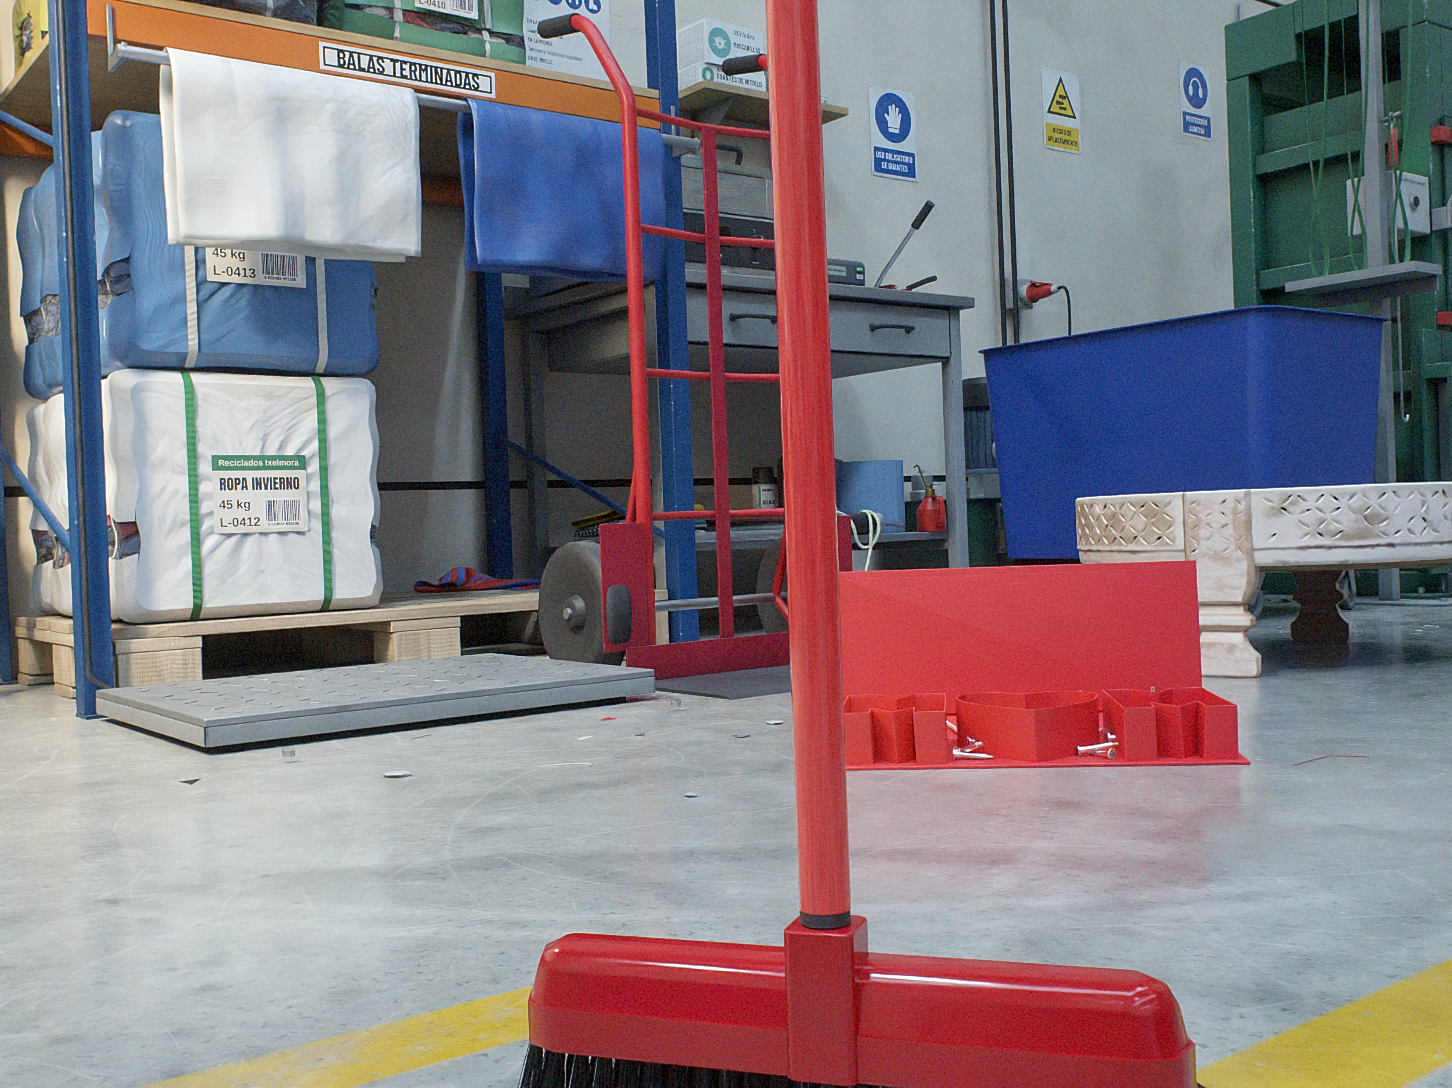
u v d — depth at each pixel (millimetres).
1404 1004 792
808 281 585
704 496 4231
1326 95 3909
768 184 3624
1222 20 5875
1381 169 3860
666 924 1007
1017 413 3912
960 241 4912
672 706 2233
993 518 4407
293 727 1960
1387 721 1808
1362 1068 705
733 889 1097
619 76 2565
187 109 2371
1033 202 5145
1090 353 3700
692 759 1717
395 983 897
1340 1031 755
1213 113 5826
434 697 2088
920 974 584
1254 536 2306
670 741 1868
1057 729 1597
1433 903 987
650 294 3332
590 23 2601
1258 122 4499
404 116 2600
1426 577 4067
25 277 2979
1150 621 1806
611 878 1146
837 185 4572
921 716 1598
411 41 2821
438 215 3725
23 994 903
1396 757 1553
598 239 2844
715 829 1316
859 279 4189
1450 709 1890
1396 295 3816
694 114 4220
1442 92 4074
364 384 2745
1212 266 5804
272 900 1117
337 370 2719
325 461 2679
